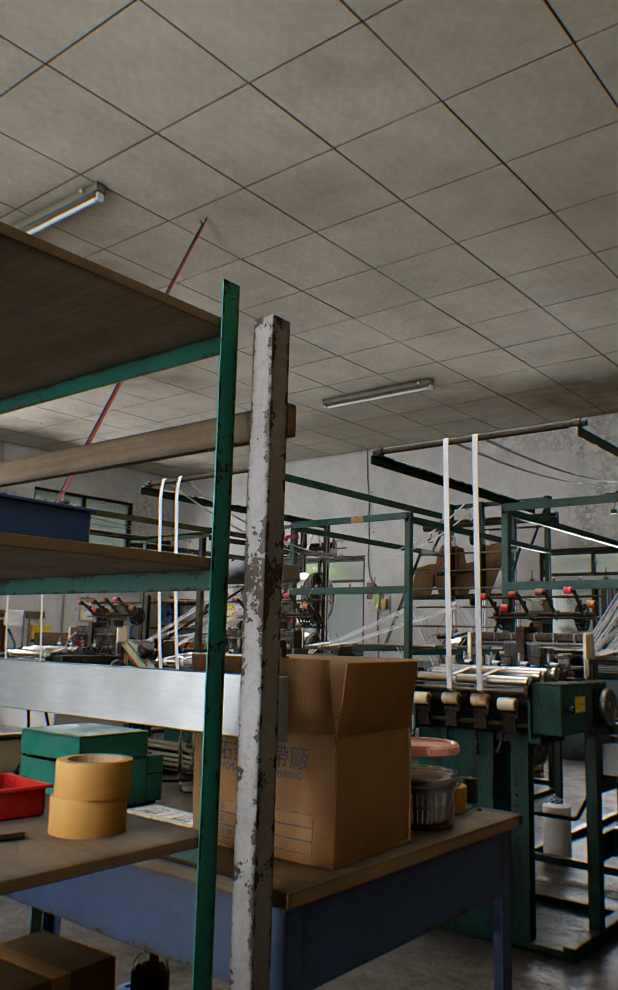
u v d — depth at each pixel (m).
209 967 1.119
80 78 3.563
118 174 4.300
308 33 3.263
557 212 4.572
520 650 3.715
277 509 1.193
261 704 1.136
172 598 12.309
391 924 1.366
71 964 1.844
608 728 3.441
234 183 4.359
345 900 1.277
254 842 1.108
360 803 1.339
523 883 3.185
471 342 6.596
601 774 3.345
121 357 1.385
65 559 1.099
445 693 3.364
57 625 10.847
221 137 3.961
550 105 3.666
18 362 1.424
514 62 3.398
